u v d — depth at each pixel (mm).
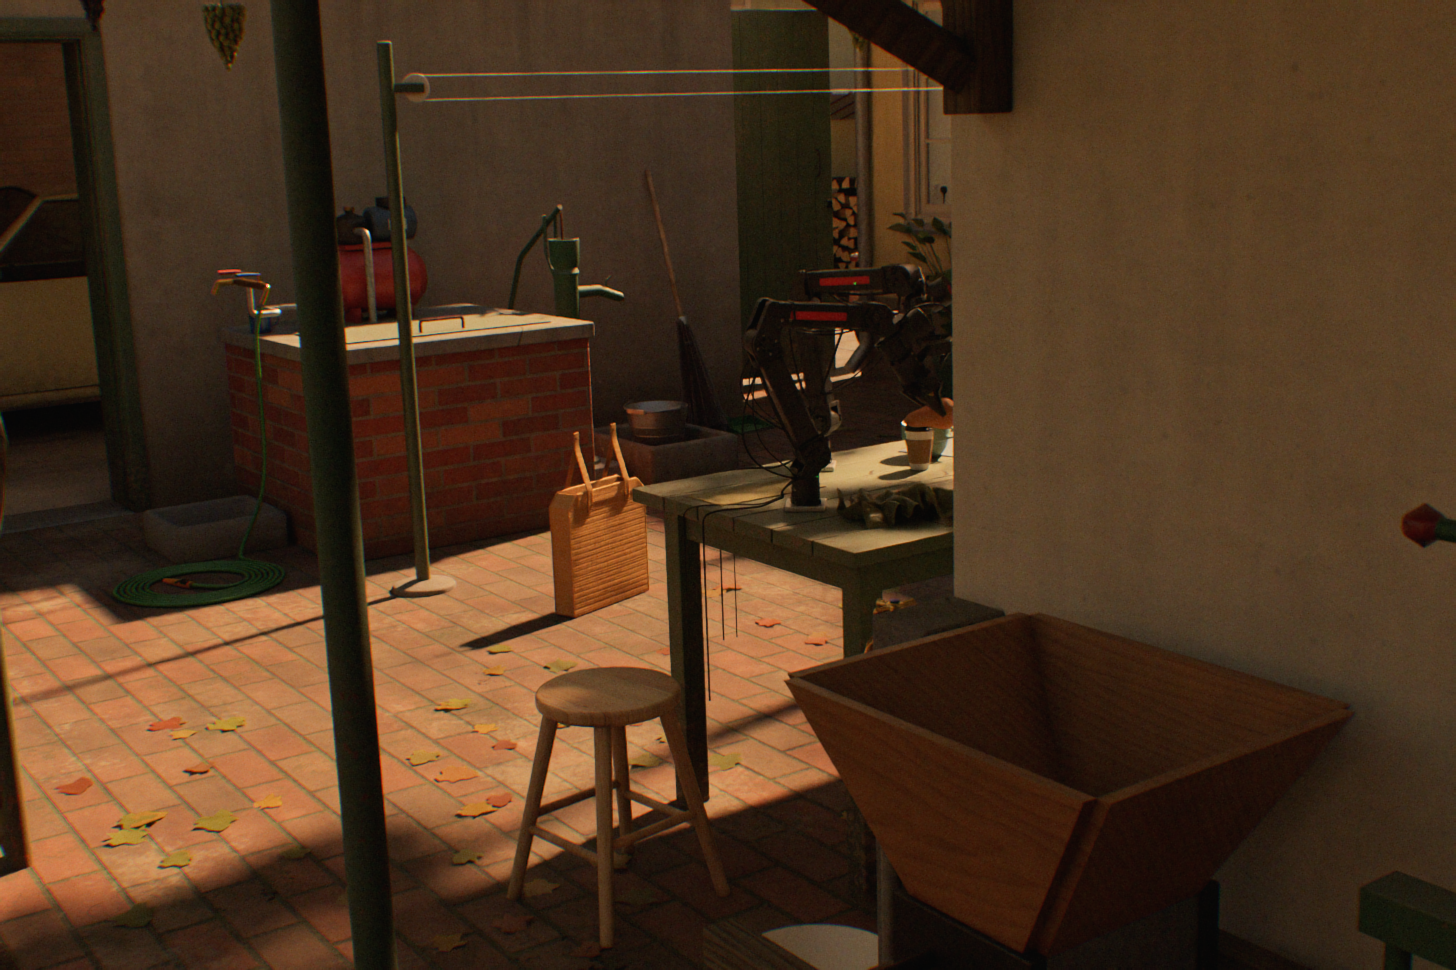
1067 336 1959
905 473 3862
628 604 5581
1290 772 1616
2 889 3585
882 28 1863
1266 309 1724
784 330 10222
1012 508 2077
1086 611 1999
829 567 3359
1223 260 1760
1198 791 1510
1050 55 1915
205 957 3258
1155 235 1829
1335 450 1681
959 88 1953
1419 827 1665
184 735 4481
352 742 1838
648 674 3454
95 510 7260
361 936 1890
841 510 3431
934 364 9132
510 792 4027
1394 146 1578
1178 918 1707
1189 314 1807
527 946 3262
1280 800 1803
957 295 2102
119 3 6875
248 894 3526
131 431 7156
